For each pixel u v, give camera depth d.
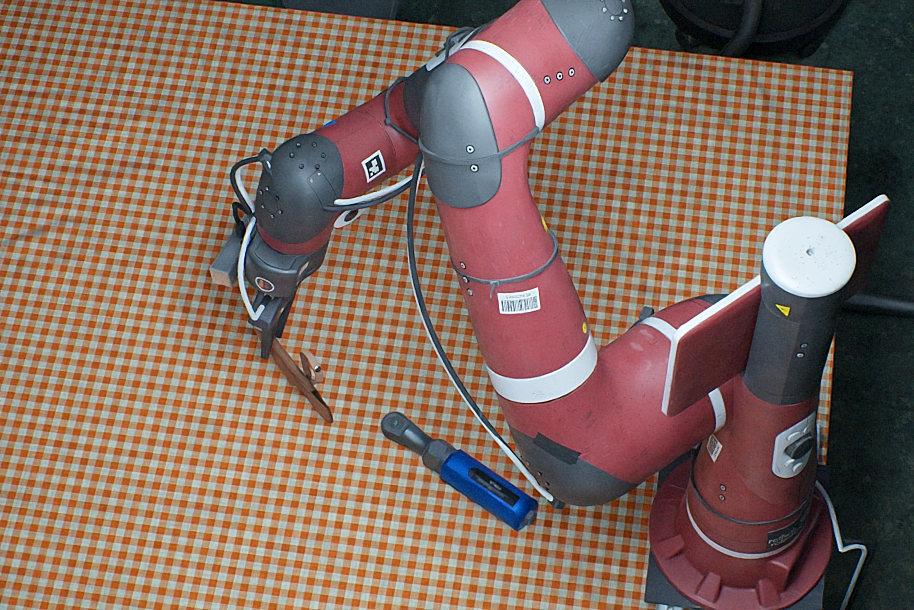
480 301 1.831
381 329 2.473
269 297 2.229
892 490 3.156
